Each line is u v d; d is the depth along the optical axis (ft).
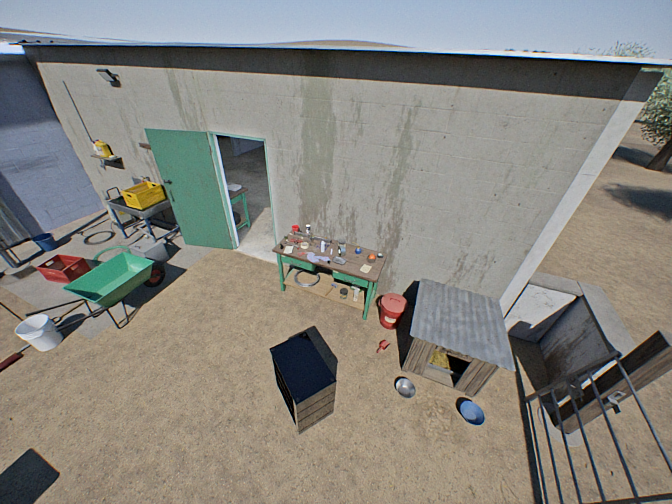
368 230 11.529
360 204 10.979
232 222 15.424
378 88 8.402
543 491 7.095
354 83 8.603
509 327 11.319
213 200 14.174
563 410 8.340
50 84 14.751
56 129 16.330
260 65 9.493
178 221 15.419
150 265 11.777
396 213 10.547
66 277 12.990
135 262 12.282
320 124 9.805
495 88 7.253
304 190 11.731
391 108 8.571
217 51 9.842
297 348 8.234
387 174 9.825
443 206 9.635
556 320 10.486
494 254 9.840
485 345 8.033
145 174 15.734
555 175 7.772
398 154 9.273
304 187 11.643
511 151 7.894
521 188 8.314
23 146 15.186
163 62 11.031
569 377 7.919
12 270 14.006
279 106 10.060
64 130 16.654
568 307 9.968
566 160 7.474
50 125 16.021
